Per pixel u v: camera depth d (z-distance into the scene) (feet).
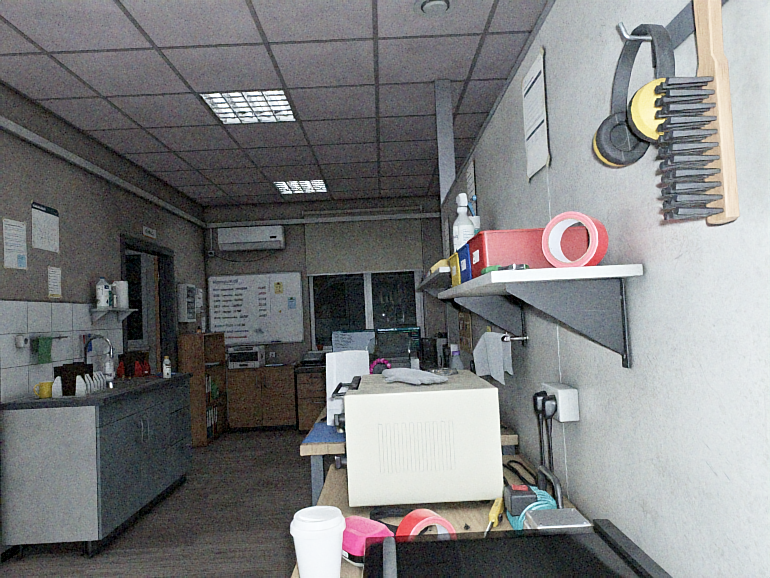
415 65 11.058
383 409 4.144
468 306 5.300
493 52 10.670
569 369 4.069
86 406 10.434
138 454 11.993
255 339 22.887
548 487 4.515
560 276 2.822
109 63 10.369
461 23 9.533
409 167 18.684
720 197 1.907
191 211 21.678
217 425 20.736
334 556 2.886
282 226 22.694
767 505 2.000
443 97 11.788
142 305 23.209
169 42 9.707
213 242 23.110
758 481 2.042
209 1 8.536
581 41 3.538
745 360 2.081
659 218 2.664
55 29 9.123
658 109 2.177
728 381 2.190
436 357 21.451
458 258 4.405
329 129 14.547
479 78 11.825
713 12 1.935
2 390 10.488
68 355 12.724
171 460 13.788
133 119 13.201
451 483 4.120
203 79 11.227
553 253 3.121
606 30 3.159
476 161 7.402
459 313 9.508
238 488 14.199
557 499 3.033
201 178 18.807
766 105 1.907
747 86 1.998
